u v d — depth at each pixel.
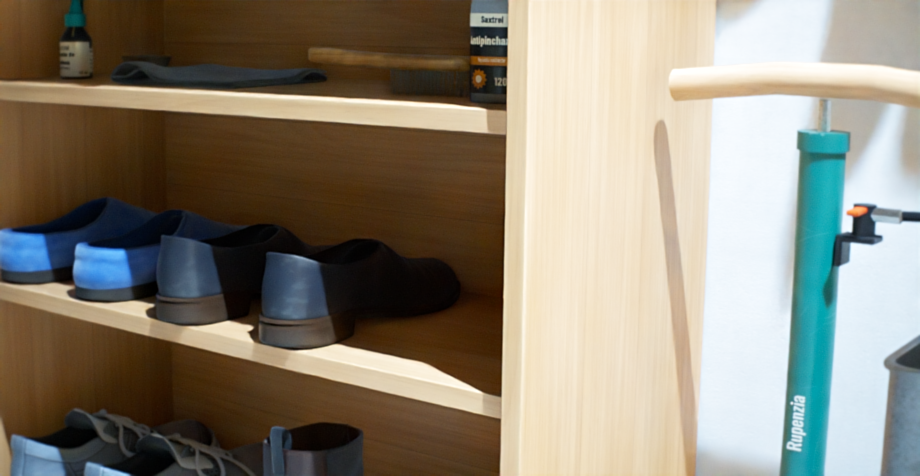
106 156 1.535
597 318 1.032
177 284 1.177
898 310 1.088
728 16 1.149
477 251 1.339
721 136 1.169
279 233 1.282
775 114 1.135
